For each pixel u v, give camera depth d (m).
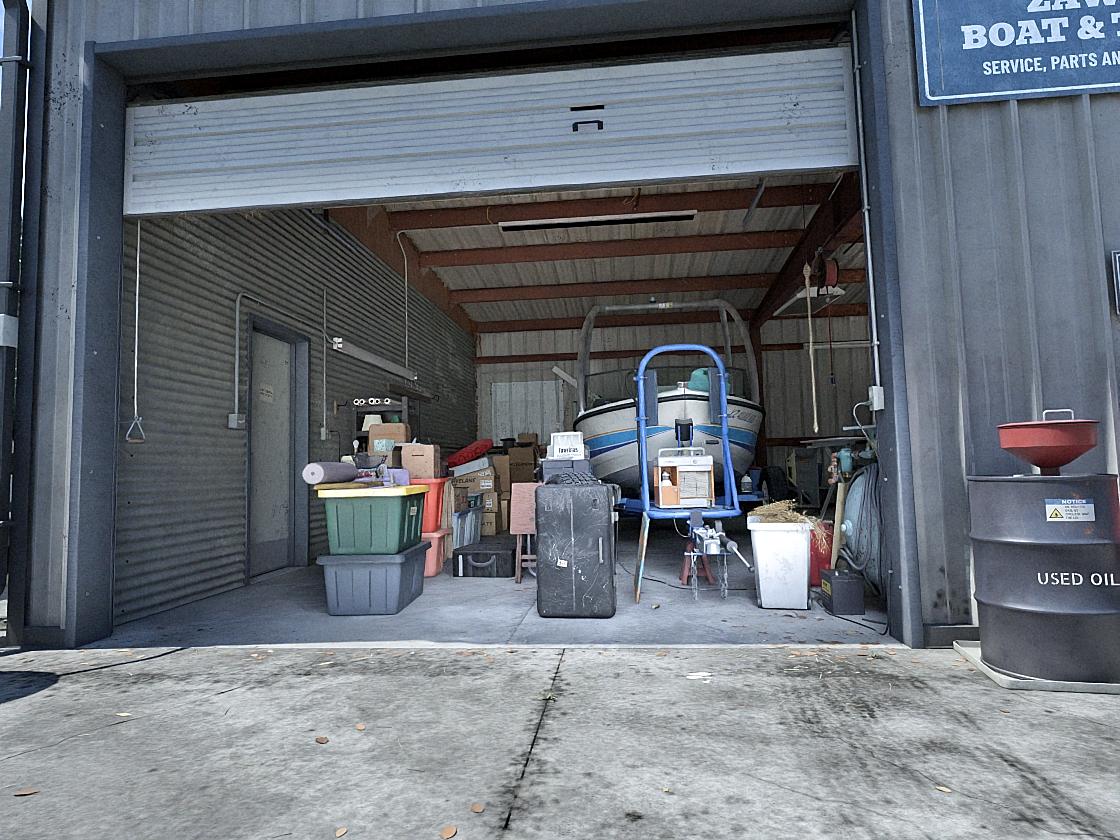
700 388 5.689
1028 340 2.926
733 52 3.434
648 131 3.407
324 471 3.944
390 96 3.571
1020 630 2.426
